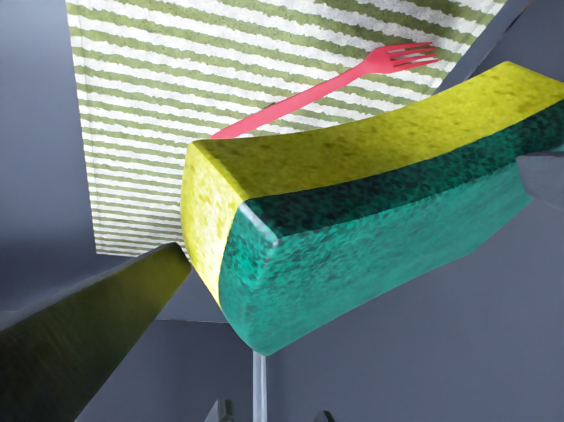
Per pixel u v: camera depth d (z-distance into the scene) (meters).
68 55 0.292
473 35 0.289
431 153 0.071
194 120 0.345
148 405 0.641
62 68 0.301
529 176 0.067
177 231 0.493
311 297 0.075
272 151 0.064
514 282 0.242
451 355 0.281
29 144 0.365
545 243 0.227
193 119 0.344
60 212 0.455
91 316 0.055
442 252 0.103
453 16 0.276
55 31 0.276
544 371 0.213
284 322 0.080
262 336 0.080
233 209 0.053
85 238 0.504
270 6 0.265
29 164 0.387
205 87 0.317
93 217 0.460
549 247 0.224
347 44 0.291
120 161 0.384
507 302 0.244
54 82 0.311
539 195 0.066
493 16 0.278
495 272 0.258
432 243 0.088
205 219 0.063
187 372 0.697
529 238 0.238
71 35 0.275
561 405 0.201
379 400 0.356
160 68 0.300
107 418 0.612
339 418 0.421
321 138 0.071
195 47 0.287
